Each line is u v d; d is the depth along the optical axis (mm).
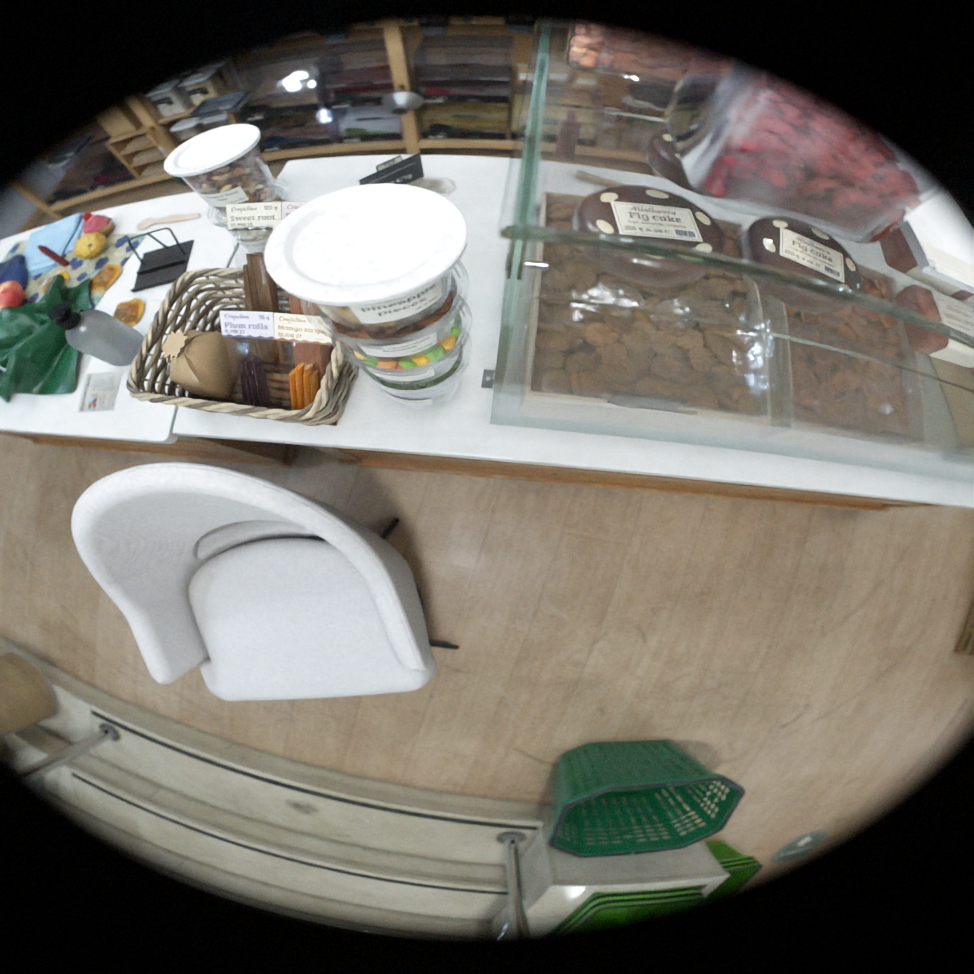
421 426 638
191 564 995
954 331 287
